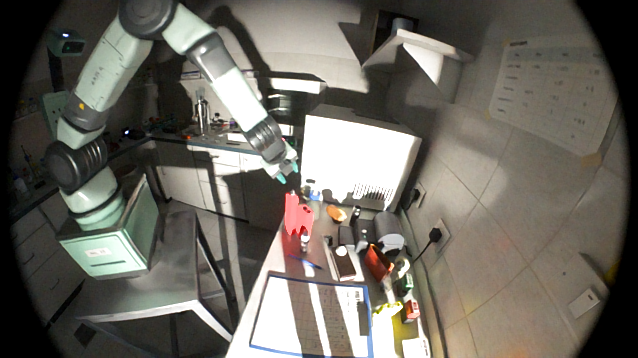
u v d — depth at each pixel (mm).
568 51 105
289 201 605
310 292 489
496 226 291
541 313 128
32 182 456
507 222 263
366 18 1222
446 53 414
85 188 214
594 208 89
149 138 1383
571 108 126
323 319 420
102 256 250
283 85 1149
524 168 236
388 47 563
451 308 351
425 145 717
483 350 201
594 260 74
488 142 349
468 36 396
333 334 385
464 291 330
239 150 1339
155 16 151
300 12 1262
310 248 642
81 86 142
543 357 86
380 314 416
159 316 840
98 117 191
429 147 679
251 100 318
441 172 568
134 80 1384
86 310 209
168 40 190
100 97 172
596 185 89
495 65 303
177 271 427
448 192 509
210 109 1834
